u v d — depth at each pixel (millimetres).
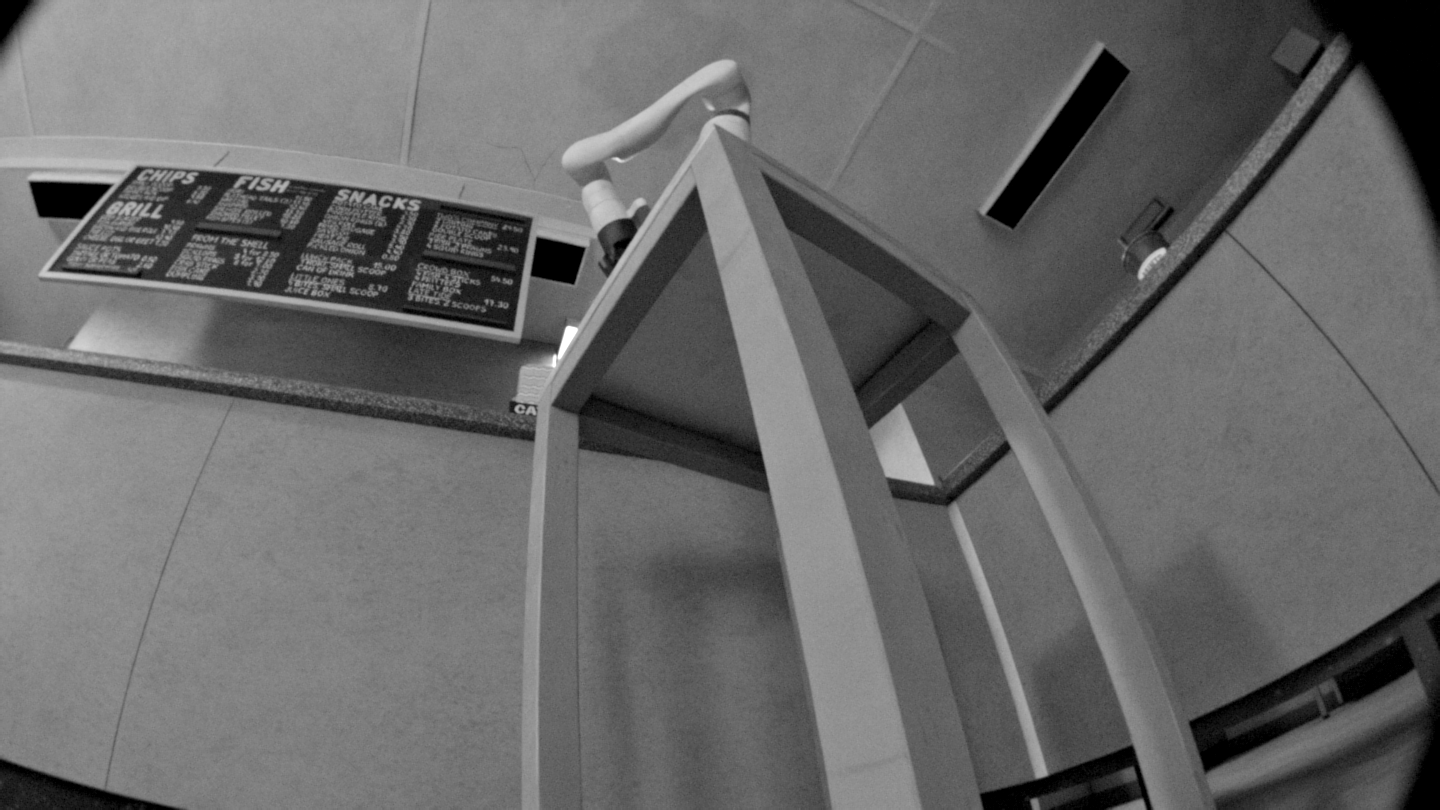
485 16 2117
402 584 762
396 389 2948
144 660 558
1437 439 377
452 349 3252
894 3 2168
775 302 303
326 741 605
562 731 450
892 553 225
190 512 690
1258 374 641
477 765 659
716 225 391
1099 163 2806
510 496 909
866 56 2389
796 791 775
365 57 2159
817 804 772
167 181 2033
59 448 640
